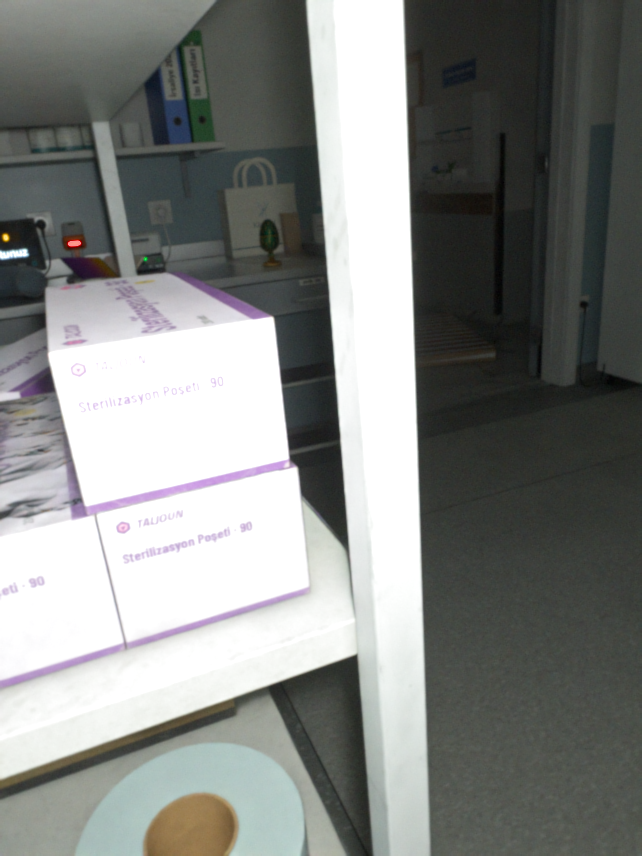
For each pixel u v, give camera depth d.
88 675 0.349
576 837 1.175
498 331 4.687
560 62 2.983
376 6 0.245
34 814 0.712
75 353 0.306
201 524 0.357
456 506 2.346
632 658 1.575
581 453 2.672
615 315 3.246
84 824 0.695
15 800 0.730
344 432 0.322
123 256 1.219
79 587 0.343
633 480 2.417
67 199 2.322
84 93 0.806
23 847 0.676
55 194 2.303
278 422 0.356
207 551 0.364
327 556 0.438
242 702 0.840
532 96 4.363
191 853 0.622
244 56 2.396
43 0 0.417
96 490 0.330
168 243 2.460
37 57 0.580
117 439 0.326
